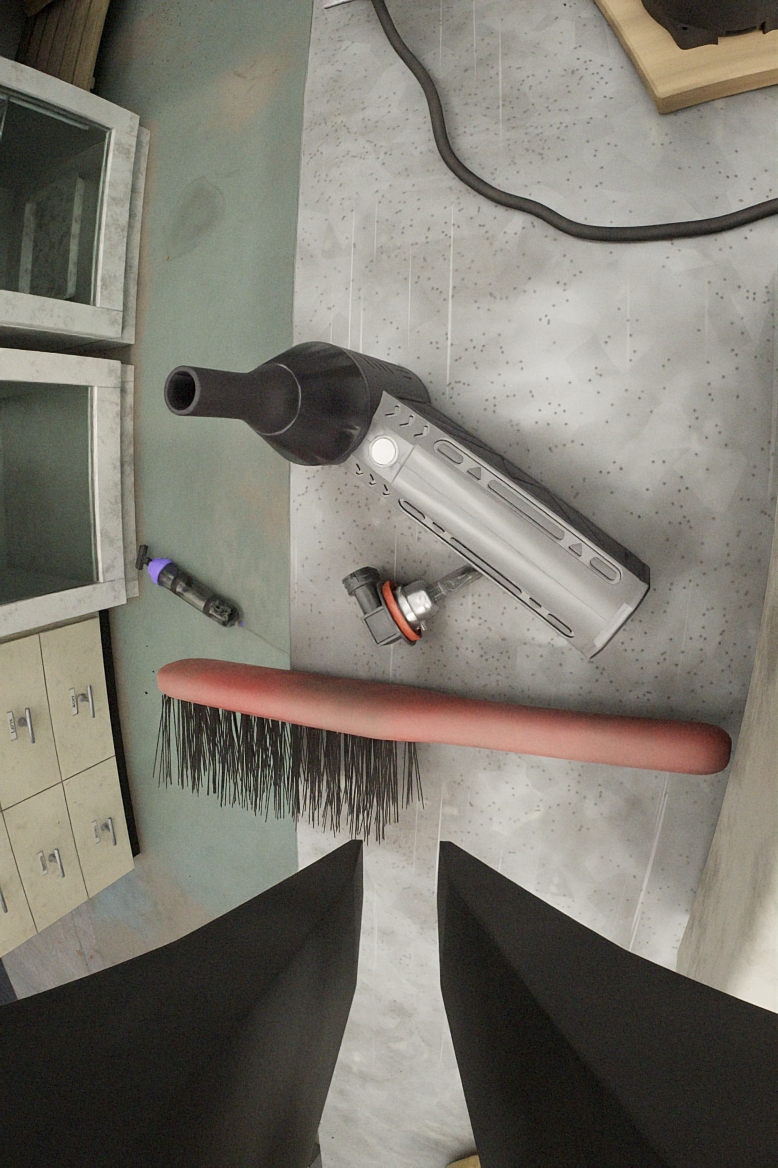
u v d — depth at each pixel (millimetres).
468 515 202
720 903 173
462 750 284
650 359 217
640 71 182
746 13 137
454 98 224
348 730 259
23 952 2723
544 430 241
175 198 1342
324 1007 52
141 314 1452
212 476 1436
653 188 201
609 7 173
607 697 250
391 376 225
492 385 246
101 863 1674
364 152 248
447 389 255
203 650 1555
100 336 1350
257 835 1608
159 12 1259
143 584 1613
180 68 1265
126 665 1713
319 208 263
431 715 250
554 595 196
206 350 1378
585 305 223
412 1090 353
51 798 1498
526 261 229
